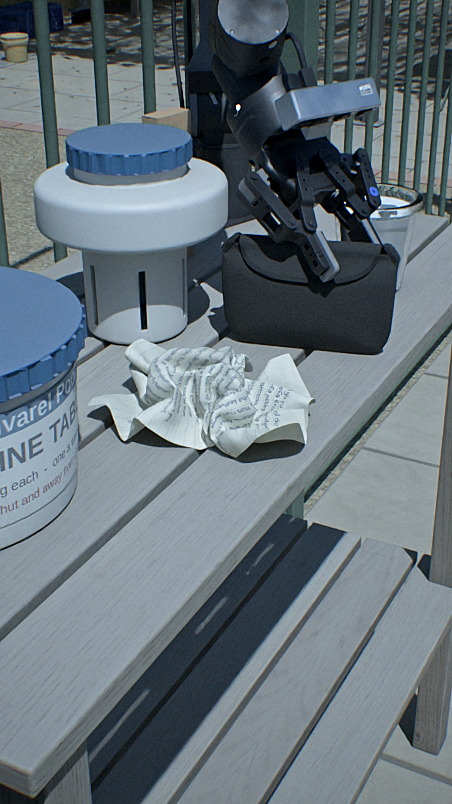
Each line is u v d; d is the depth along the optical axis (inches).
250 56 34.60
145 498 29.57
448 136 95.43
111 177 34.98
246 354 37.29
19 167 171.56
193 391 32.21
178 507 28.87
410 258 46.36
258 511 28.67
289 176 35.55
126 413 32.87
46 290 29.11
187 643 52.55
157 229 34.45
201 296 41.98
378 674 50.51
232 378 31.30
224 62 35.61
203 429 31.63
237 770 45.41
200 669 50.91
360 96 34.67
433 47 262.78
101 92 47.61
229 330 39.64
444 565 55.82
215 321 39.83
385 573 57.37
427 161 172.75
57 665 23.43
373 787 59.77
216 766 45.62
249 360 34.30
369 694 49.35
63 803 23.03
